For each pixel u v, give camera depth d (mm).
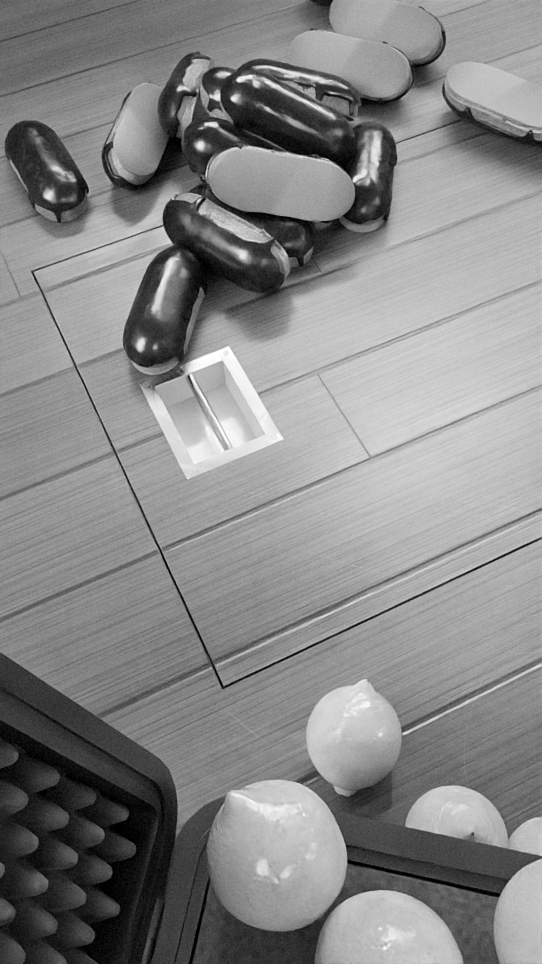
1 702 306
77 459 712
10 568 663
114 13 1036
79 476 703
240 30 1010
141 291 761
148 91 892
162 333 733
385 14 942
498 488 685
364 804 567
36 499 694
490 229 831
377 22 947
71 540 674
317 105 809
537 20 1001
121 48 1000
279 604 641
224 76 832
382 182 820
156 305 742
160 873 403
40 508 689
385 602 639
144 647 627
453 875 408
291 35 1002
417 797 568
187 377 754
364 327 774
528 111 861
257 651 623
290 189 782
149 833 401
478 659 614
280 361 757
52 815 346
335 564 656
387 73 902
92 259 828
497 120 872
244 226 768
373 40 953
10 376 759
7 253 836
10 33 1022
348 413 727
